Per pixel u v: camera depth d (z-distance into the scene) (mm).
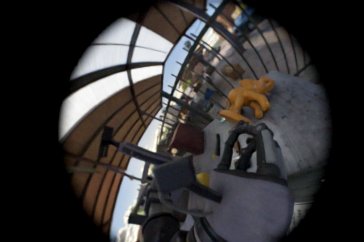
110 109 2159
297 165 56
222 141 326
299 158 57
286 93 103
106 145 260
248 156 91
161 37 2030
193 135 461
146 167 470
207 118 869
